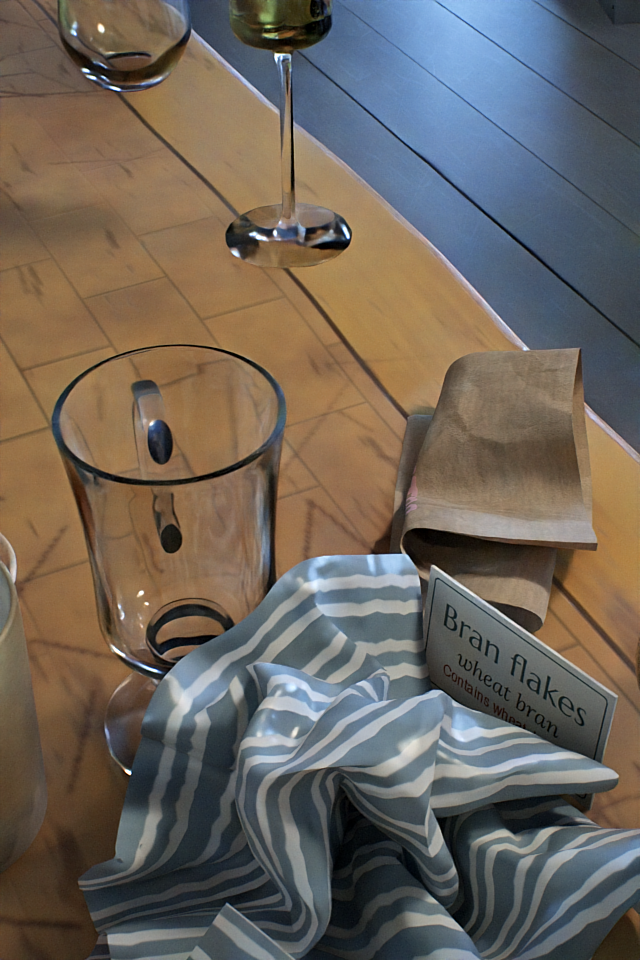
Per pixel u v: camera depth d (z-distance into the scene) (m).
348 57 2.895
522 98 2.754
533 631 0.641
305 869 0.478
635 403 2.064
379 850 0.522
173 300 0.824
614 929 0.534
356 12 3.052
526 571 0.651
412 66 2.861
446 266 0.848
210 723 0.513
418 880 0.510
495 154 2.598
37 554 0.685
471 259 2.347
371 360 0.791
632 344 2.169
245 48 2.934
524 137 2.642
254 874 0.535
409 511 0.671
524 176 2.539
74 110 1.011
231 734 0.520
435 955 0.475
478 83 2.803
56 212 0.899
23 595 0.666
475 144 2.626
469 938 0.480
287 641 0.552
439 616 0.600
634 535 0.688
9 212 0.902
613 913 0.475
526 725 0.583
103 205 0.904
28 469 0.728
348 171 0.928
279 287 0.832
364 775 0.476
